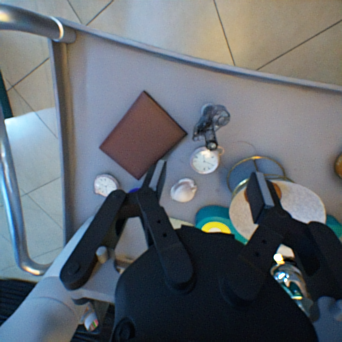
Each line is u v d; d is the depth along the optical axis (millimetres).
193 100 312
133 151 359
